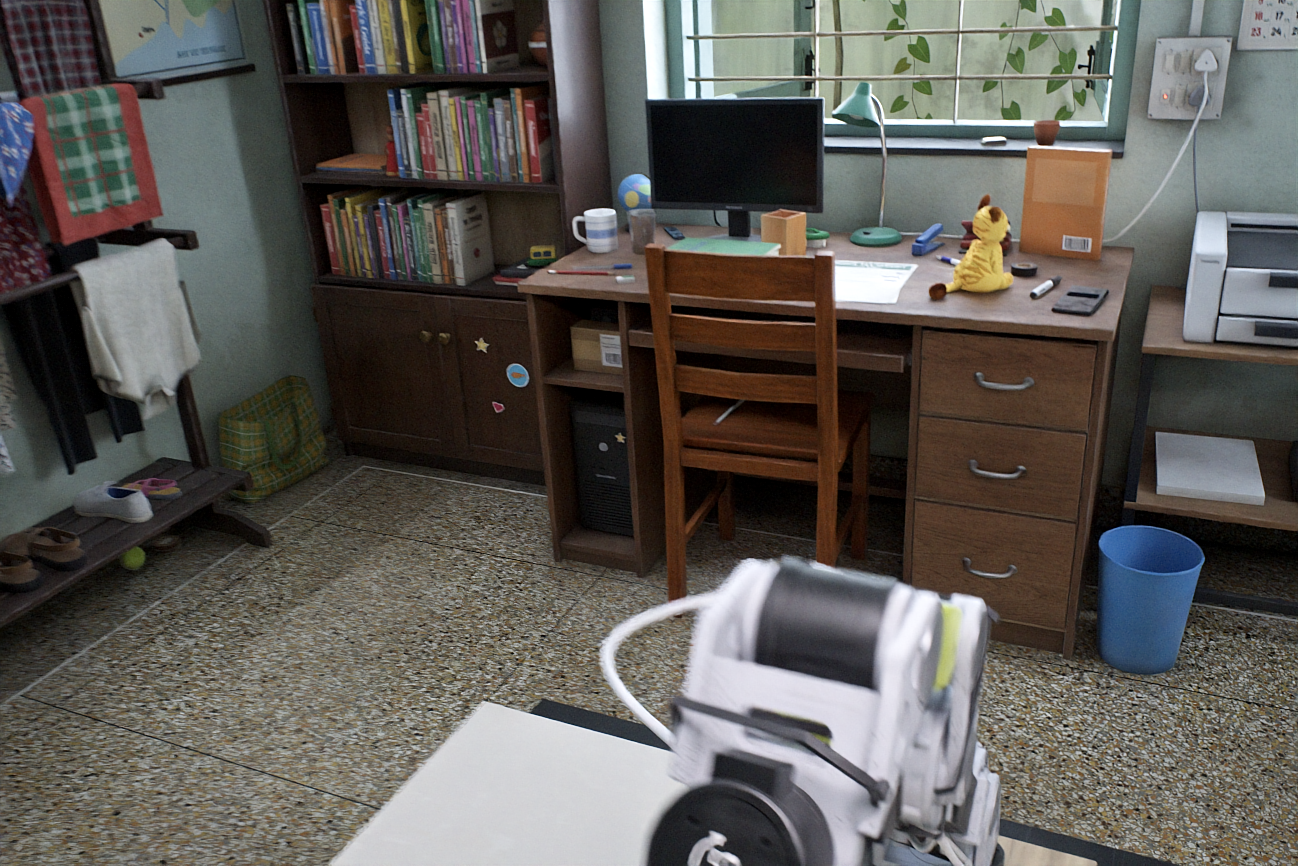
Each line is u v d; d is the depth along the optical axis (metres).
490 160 3.002
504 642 2.604
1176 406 2.752
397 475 3.472
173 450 3.262
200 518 3.157
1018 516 2.337
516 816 1.005
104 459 3.049
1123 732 2.198
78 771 2.269
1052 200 2.519
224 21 3.231
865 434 2.708
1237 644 2.438
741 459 2.460
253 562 3.020
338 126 3.378
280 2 3.103
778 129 2.655
